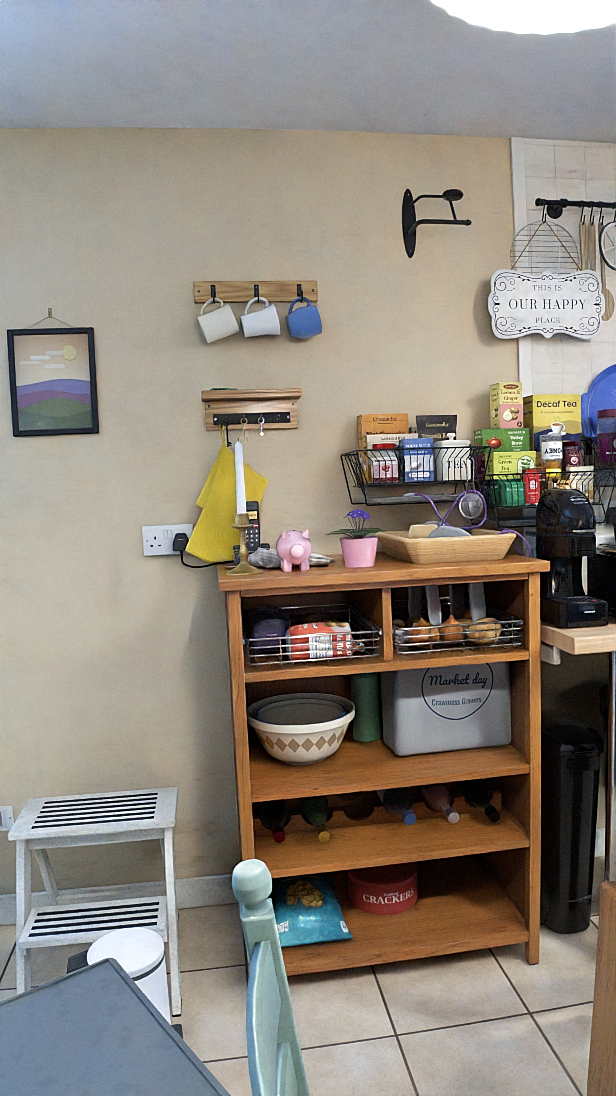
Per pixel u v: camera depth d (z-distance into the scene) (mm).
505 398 2084
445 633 1726
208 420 2061
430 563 1780
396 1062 1528
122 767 2126
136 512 2073
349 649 1695
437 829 1883
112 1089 984
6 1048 1065
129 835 1840
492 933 1824
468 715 1893
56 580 2057
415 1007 1700
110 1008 1157
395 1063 1525
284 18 1535
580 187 2173
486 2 630
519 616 1837
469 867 2161
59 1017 1136
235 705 1662
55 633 2068
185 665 2129
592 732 1914
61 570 2056
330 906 1871
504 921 1873
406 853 1764
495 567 1703
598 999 957
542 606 1814
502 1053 1535
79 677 2088
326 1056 1555
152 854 2161
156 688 2122
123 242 2007
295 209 2066
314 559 1807
